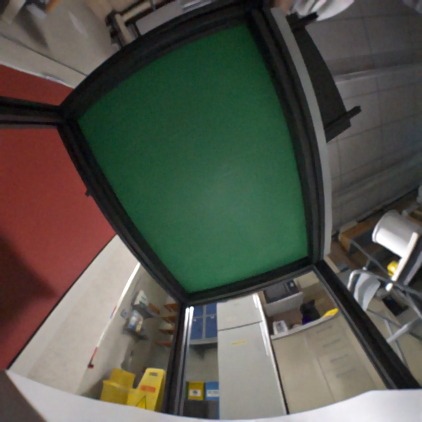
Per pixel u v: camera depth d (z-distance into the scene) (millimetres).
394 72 1045
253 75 260
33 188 320
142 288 2388
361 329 205
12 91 244
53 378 170
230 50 236
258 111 297
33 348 172
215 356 1560
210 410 587
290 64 210
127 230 389
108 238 600
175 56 243
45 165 375
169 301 2809
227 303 1678
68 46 495
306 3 432
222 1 155
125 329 1610
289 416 83
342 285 321
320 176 312
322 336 933
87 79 218
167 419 95
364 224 1863
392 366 119
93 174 322
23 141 295
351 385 509
